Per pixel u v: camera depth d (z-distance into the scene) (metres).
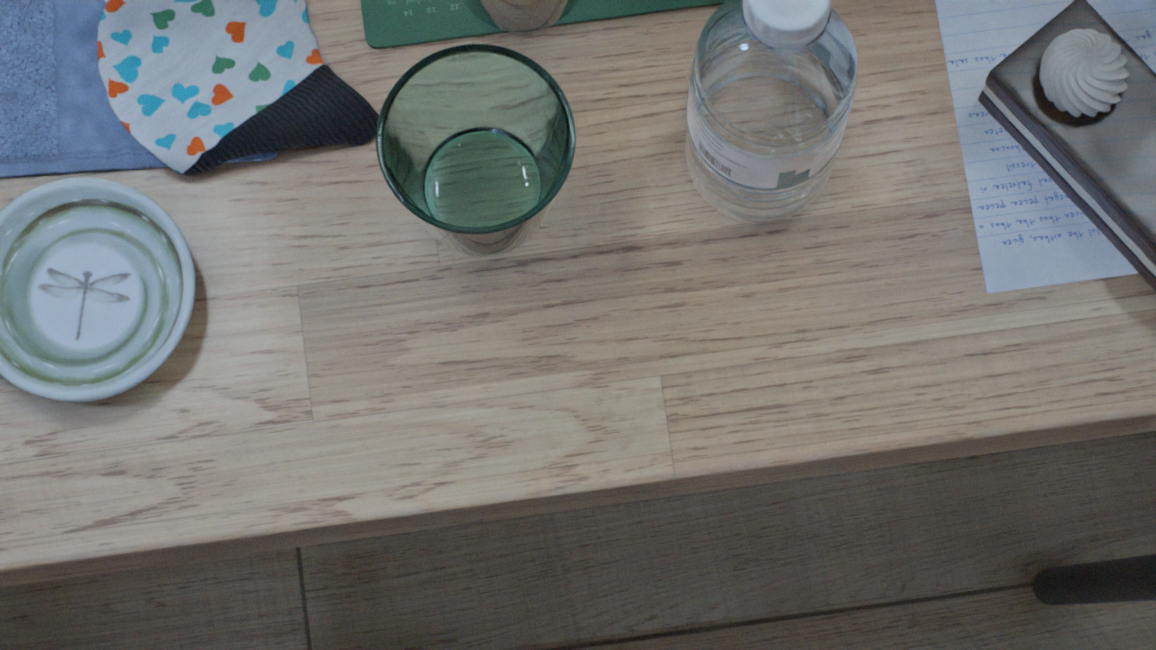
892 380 1.225
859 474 2.179
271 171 1.248
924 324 1.230
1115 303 1.232
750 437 1.219
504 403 1.224
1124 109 1.208
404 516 1.216
